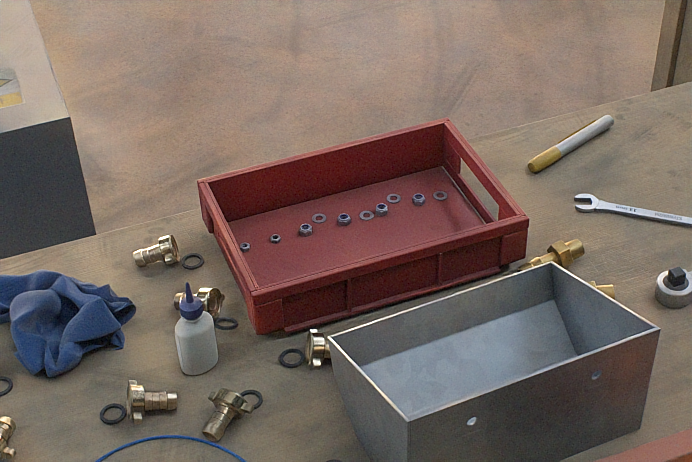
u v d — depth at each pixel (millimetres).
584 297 1100
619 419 1055
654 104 1476
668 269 1243
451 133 1325
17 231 2023
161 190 2679
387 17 3237
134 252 1265
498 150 1413
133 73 3061
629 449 993
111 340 1177
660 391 1113
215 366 1157
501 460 1015
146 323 1206
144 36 3202
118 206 2639
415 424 932
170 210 2623
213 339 1136
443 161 1372
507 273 1246
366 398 1015
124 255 1288
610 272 1242
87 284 1248
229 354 1168
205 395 1128
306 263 1250
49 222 2036
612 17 3198
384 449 1009
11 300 1226
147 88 3004
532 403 982
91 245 1303
